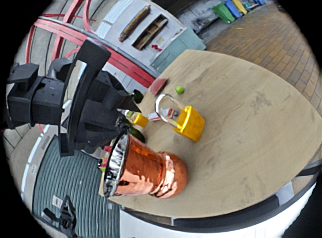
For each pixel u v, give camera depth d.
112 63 1.609
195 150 0.133
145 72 1.859
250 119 0.085
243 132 0.087
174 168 0.097
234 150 0.087
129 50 2.295
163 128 0.235
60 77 0.067
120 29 1.737
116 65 1.658
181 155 0.149
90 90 0.057
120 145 0.119
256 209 0.147
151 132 0.276
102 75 0.069
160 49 2.203
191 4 2.494
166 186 0.086
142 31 1.735
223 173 0.084
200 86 0.198
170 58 2.115
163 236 0.141
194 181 0.106
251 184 0.052
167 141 0.197
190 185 0.107
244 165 0.069
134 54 2.413
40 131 3.135
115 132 0.141
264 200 0.166
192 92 0.212
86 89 0.055
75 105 0.055
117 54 1.493
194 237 0.097
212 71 0.186
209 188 0.086
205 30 3.229
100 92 0.065
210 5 2.298
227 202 0.059
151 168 0.079
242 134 0.087
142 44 2.208
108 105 0.073
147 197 0.150
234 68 0.134
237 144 0.088
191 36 1.682
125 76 2.710
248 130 0.082
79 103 0.057
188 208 0.086
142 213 0.431
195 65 0.268
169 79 0.394
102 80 0.063
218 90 0.149
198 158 0.122
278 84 0.055
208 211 0.067
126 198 0.202
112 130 0.142
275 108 0.057
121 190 0.056
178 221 0.399
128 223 0.266
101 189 0.507
